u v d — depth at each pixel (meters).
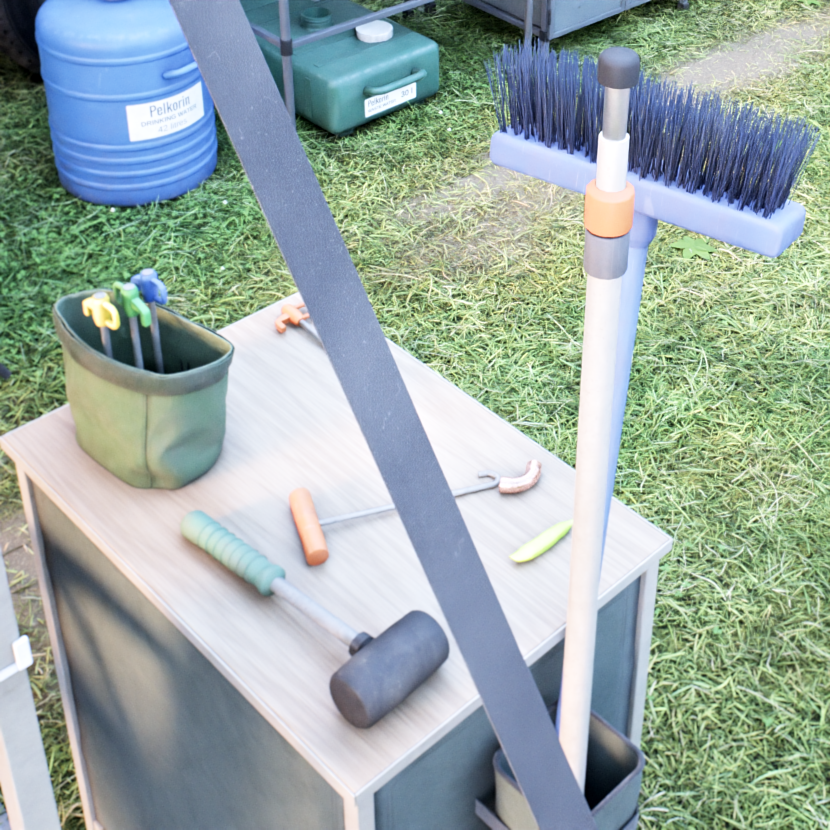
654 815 1.951
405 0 4.201
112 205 3.208
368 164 3.457
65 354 1.462
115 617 1.466
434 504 0.548
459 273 3.078
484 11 4.323
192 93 3.195
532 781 0.574
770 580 2.339
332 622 1.264
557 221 3.289
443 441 1.531
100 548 1.383
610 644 1.445
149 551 1.365
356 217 3.244
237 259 3.070
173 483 1.435
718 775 2.010
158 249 3.072
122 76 3.055
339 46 3.617
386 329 2.877
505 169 3.485
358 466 1.488
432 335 2.834
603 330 1.004
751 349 2.904
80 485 1.437
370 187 3.371
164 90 3.118
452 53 4.024
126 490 1.435
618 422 1.218
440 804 1.297
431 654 1.229
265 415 1.550
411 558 1.379
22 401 2.619
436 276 3.062
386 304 2.960
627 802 1.305
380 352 0.534
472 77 3.923
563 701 1.204
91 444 1.467
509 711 0.567
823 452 2.638
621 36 4.188
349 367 0.524
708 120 1.072
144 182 3.193
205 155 3.305
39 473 1.449
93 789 1.752
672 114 1.080
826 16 4.465
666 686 2.145
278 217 0.507
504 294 3.007
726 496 2.518
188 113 3.200
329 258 0.521
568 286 3.061
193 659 1.346
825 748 2.065
